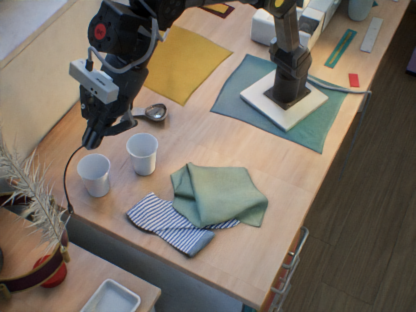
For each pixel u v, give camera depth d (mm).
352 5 1592
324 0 1549
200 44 1548
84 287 1134
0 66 1105
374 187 2190
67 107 1389
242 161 1305
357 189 2182
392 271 1971
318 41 1572
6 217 1229
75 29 1290
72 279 1144
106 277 1149
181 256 1150
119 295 1121
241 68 1495
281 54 1303
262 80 1450
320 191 2171
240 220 1202
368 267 1978
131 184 1256
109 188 1248
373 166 2253
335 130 1371
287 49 1244
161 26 886
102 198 1231
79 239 1337
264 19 1491
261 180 1273
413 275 1964
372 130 2371
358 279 1948
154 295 1128
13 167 778
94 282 1142
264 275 1129
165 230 1182
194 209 1210
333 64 1513
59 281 1128
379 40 1582
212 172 1253
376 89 2521
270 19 1491
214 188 1232
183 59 1510
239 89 1447
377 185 2196
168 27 881
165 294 1326
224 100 1421
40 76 1238
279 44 1255
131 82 900
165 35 929
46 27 1189
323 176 1286
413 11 2852
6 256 1172
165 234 1176
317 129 1371
